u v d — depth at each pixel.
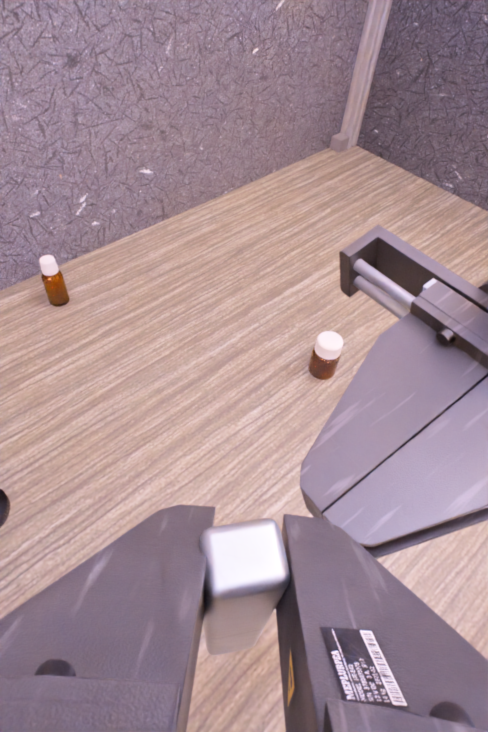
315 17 0.832
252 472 0.563
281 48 0.820
